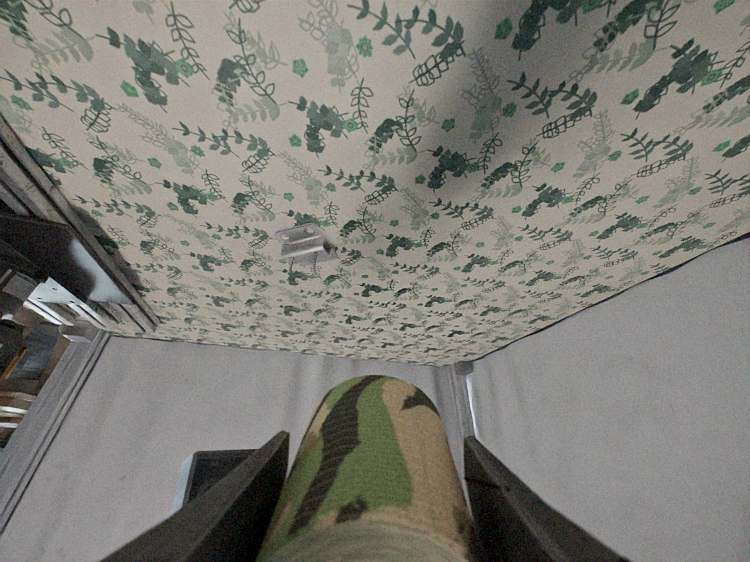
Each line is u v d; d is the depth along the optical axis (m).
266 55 0.203
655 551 0.408
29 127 0.246
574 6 0.182
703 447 0.381
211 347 0.723
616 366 0.496
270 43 0.197
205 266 0.428
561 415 0.581
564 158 0.276
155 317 0.571
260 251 0.397
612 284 0.482
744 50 0.203
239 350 0.749
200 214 0.336
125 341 0.678
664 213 0.340
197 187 0.302
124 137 0.254
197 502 0.050
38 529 0.491
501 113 0.239
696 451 0.388
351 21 0.188
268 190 0.306
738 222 0.354
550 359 0.630
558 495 0.551
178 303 0.530
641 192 0.312
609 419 0.490
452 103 0.232
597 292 0.506
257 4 0.180
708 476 0.373
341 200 0.319
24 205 0.288
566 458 0.553
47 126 0.245
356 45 0.199
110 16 0.185
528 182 0.300
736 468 0.349
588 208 0.332
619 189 0.309
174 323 0.609
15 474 0.478
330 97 0.227
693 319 0.415
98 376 0.626
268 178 0.293
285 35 0.194
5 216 0.289
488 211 0.335
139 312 0.507
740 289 0.370
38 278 0.355
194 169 0.283
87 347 0.600
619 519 0.457
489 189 0.307
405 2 0.180
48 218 0.299
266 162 0.277
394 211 0.334
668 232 0.370
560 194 0.314
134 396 0.628
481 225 0.356
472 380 0.863
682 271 0.436
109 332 0.650
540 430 0.612
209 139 0.257
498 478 0.060
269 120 0.242
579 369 0.560
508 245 0.390
